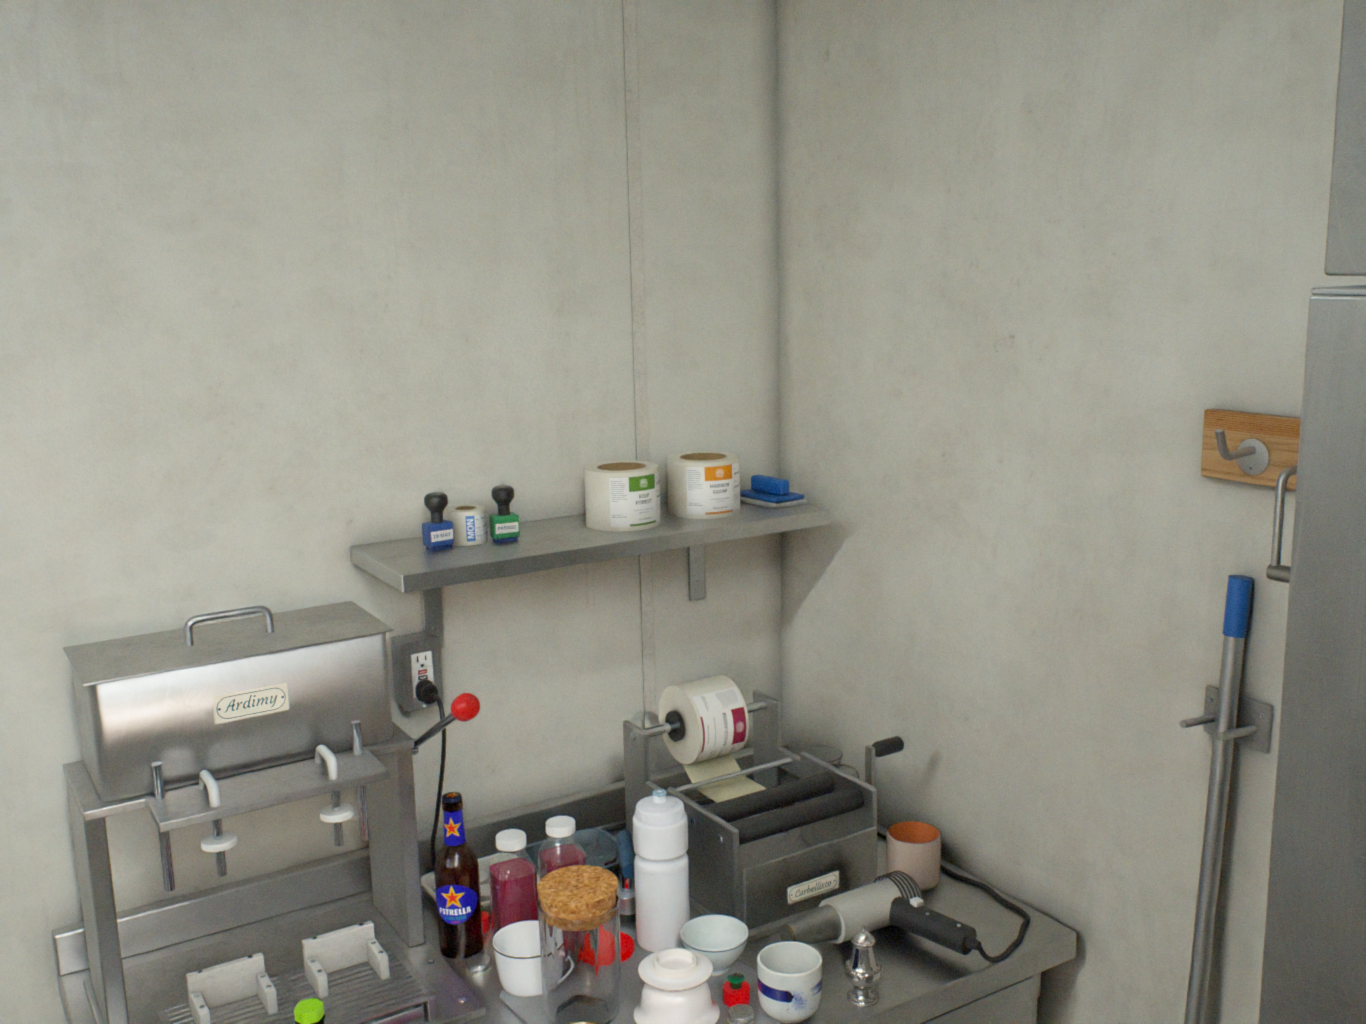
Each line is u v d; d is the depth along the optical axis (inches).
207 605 72.78
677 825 69.21
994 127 71.06
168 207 68.51
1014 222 70.68
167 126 67.88
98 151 66.38
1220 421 60.55
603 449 84.38
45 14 64.21
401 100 74.03
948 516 77.96
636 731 78.90
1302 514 23.42
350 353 74.77
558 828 71.03
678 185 84.23
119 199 67.23
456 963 70.10
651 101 82.27
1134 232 64.16
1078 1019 73.99
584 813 85.41
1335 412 22.65
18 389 66.17
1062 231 67.96
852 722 88.51
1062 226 67.92
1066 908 73.71
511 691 83.63
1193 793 65.32
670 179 83.85
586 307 82.15
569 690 85.87
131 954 71.44
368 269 74.55
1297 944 24.60
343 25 71.72
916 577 81.09
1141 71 62.68
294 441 73.88
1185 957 67.01
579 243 81.21
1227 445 60.39
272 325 72.24
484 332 78.84
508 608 82.59
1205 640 63.59
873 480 83.46
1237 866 63.64
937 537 79.01
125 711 61.00
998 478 74.07
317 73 71.40
